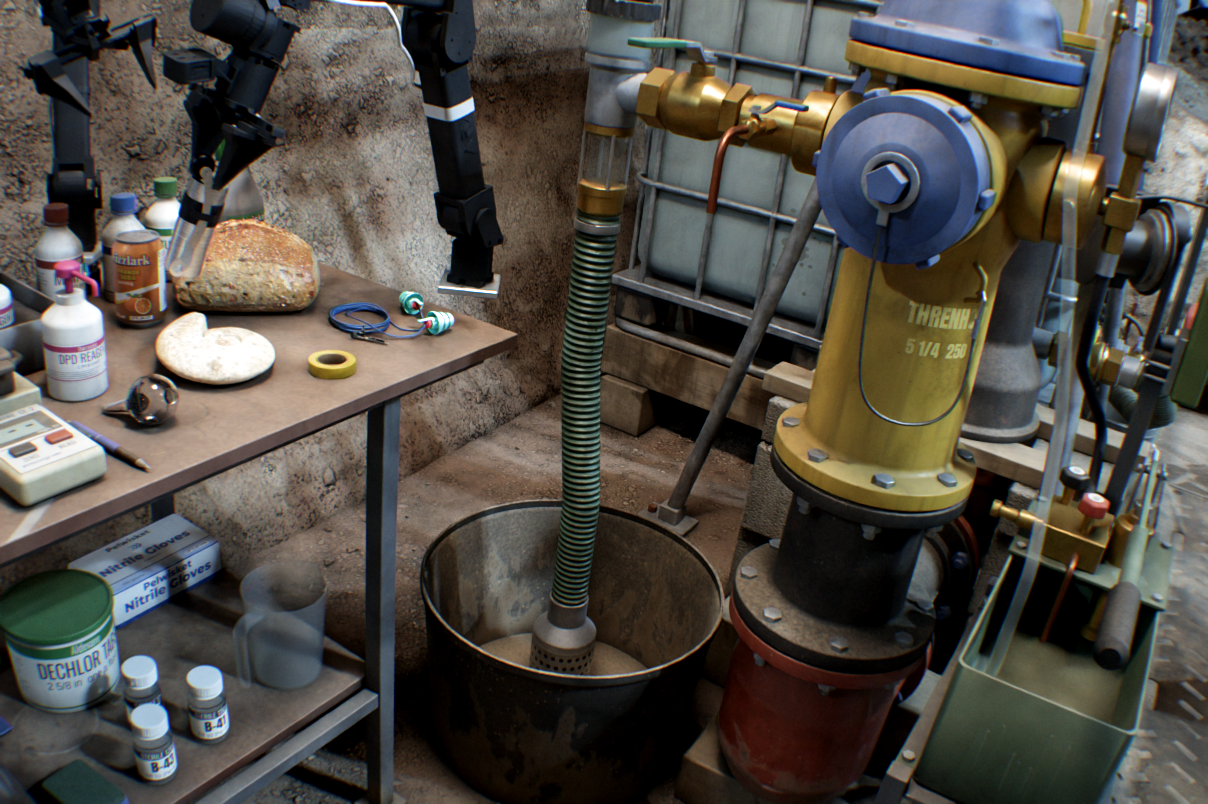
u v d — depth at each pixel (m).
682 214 2.574
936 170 0.965
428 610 1.495
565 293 3.156
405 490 2.404
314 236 2.381
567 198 3.222
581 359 1.522
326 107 2.403
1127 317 3.549
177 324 1.111
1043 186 1.048
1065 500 1.165
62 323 0.970
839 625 1.325
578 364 1.525
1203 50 6.149
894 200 0.974
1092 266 1.315
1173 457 3.132
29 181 1.777
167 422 0.995
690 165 2.519
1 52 1.674
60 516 0.816
